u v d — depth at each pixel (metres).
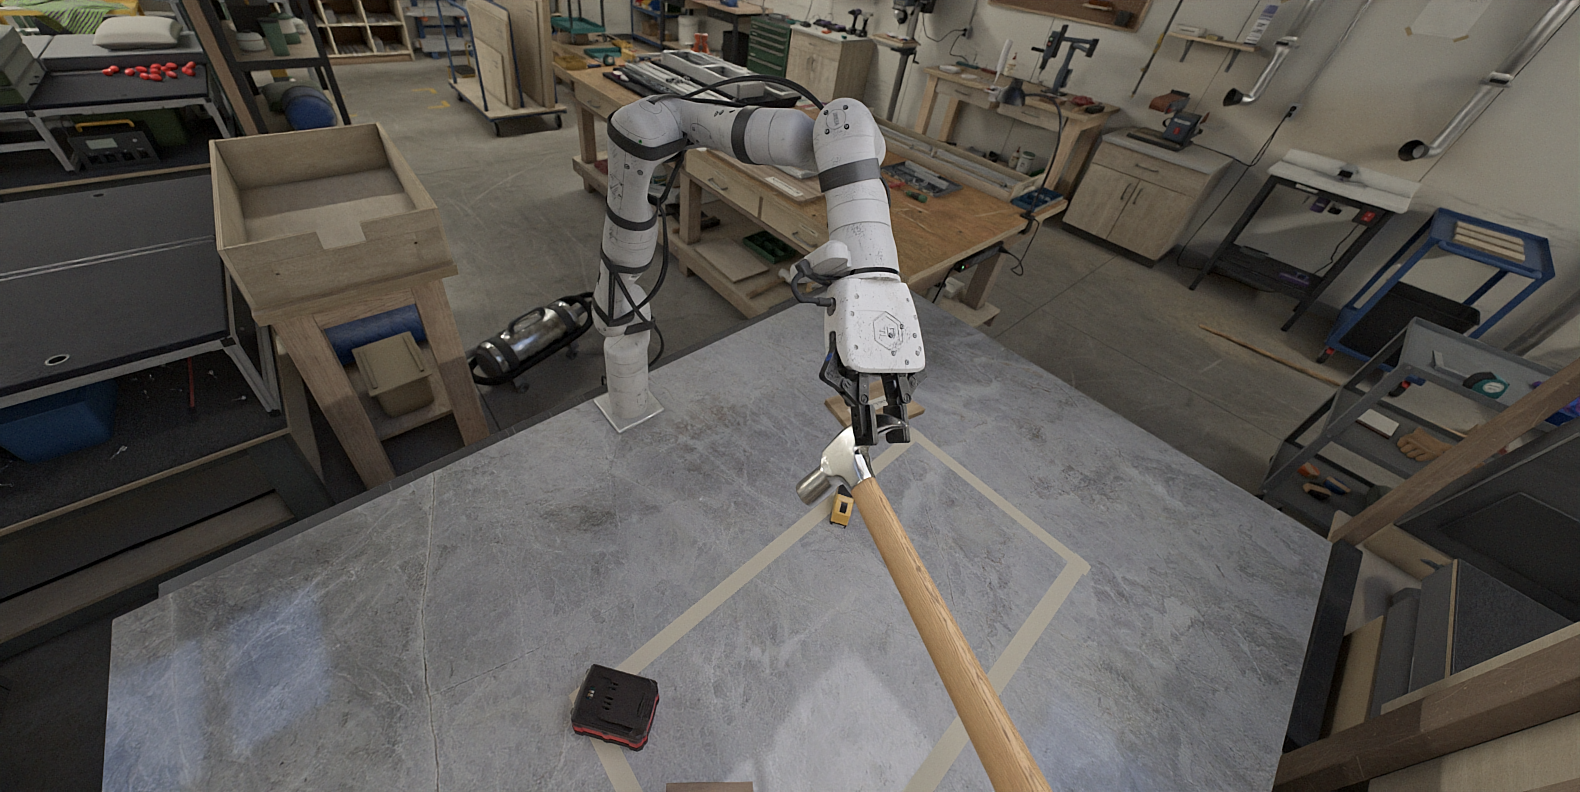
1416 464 1.912
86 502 1.329
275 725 0.741
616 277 0.926
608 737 0.745
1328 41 3.227
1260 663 0.933
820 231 2.087
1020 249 4.002
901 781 0.757
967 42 4.897
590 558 0.969
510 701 0.788
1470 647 1.175
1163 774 0.793
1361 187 3.094
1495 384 1.663
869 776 0.759
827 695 0.833
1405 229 3.228
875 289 0.555
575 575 0.942
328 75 2.919
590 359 2.624
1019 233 2.349
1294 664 0.937
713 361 1.419
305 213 1.753
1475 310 2.840
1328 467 2.336
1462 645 1.176
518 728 0.764
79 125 2.563
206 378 1.659
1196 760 0.811
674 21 8.261
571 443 1.166
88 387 1.399
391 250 1.506
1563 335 2.914
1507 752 0.827
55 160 2.657
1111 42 4.060
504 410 2.320
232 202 1.612
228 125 3.130
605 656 0.847
